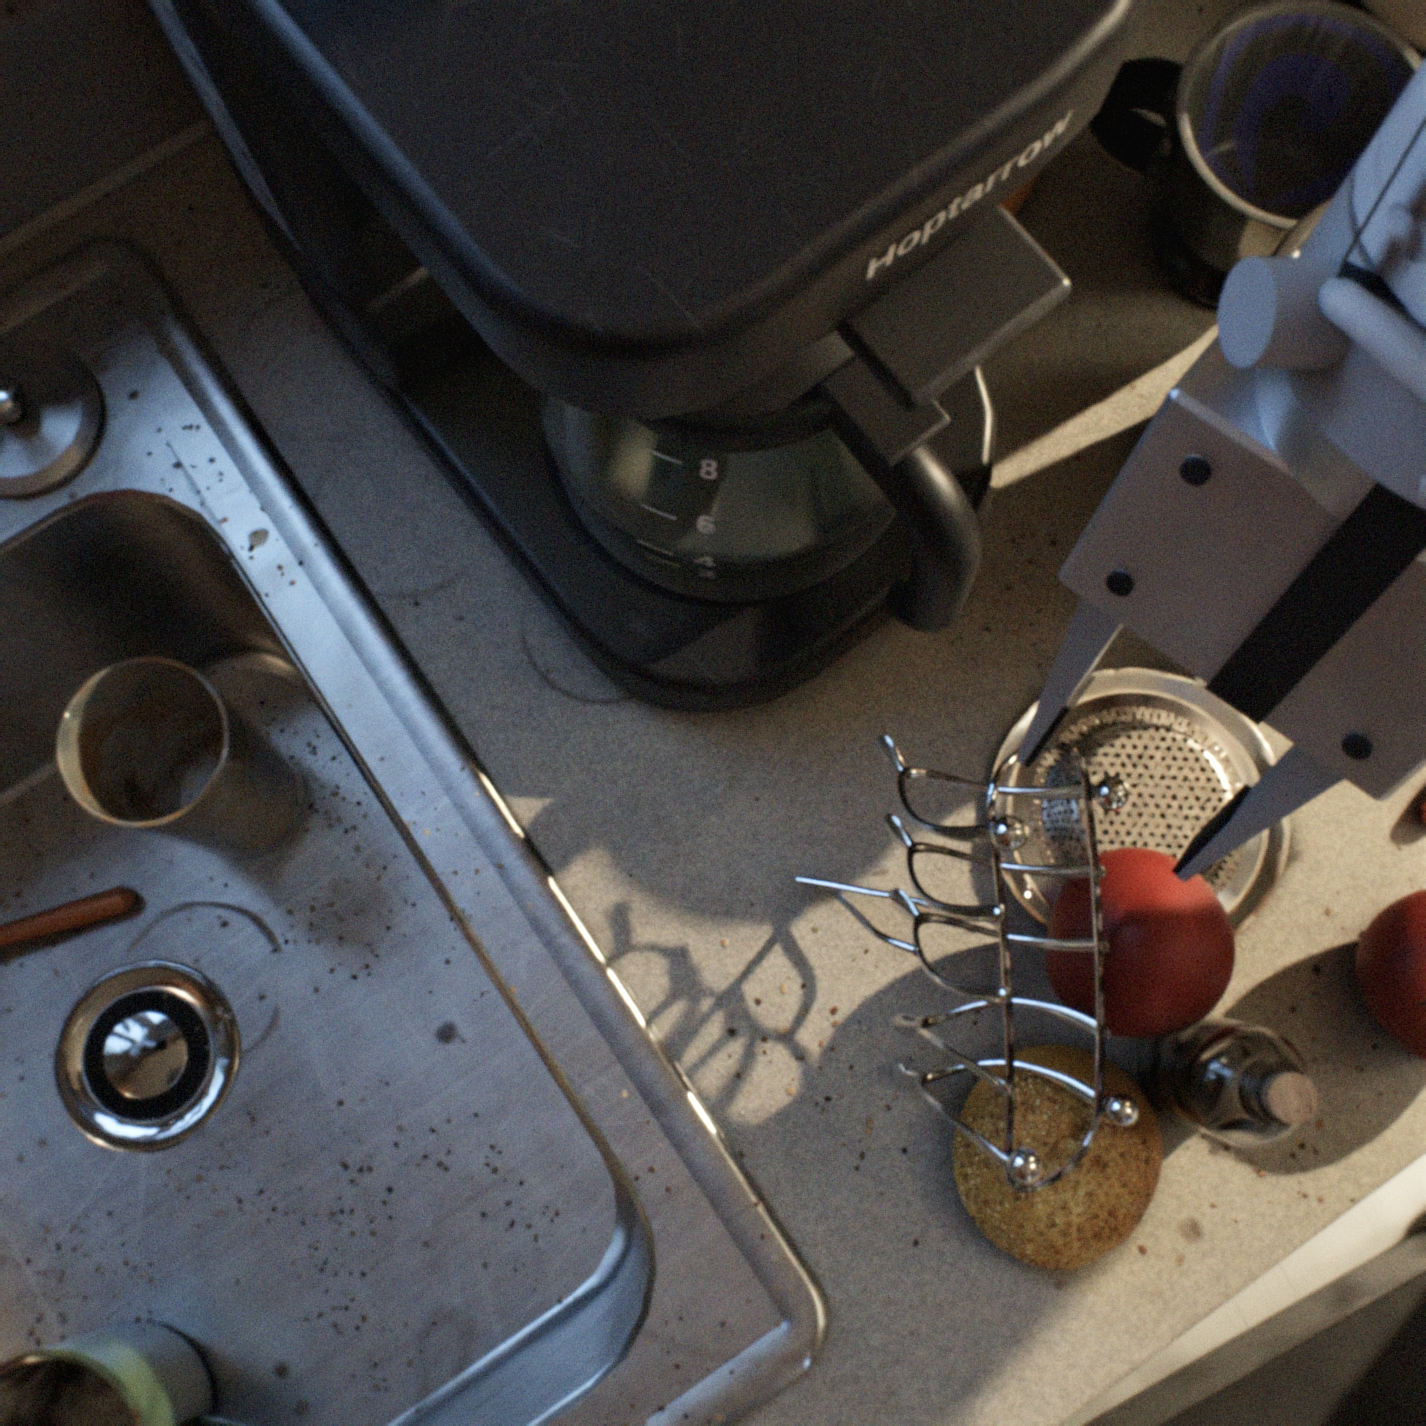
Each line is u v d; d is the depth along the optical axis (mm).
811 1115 581
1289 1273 1287
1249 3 678
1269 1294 1284
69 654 727
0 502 637
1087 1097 542
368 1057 765
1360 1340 1181
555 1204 749
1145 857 540
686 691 578
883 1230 572
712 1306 565
